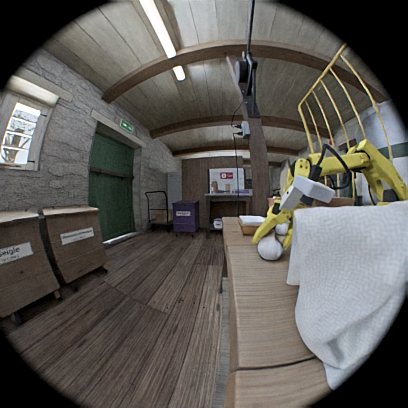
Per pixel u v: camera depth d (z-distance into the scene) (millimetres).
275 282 97
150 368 144
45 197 476
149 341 276
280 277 102
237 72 373
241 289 99
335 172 83
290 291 75
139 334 303
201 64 619
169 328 371
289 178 147
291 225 144
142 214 2184
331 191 53
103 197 1467
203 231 2344
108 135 1285
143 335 302
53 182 541
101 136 1189
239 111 1500
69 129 553
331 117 668
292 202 113
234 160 2152
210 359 203
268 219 155
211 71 722
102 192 1439
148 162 2276
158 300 573
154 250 1390
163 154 2917
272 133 1979
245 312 67
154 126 2001
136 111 1400
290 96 777
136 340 264
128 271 858
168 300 583
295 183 89
